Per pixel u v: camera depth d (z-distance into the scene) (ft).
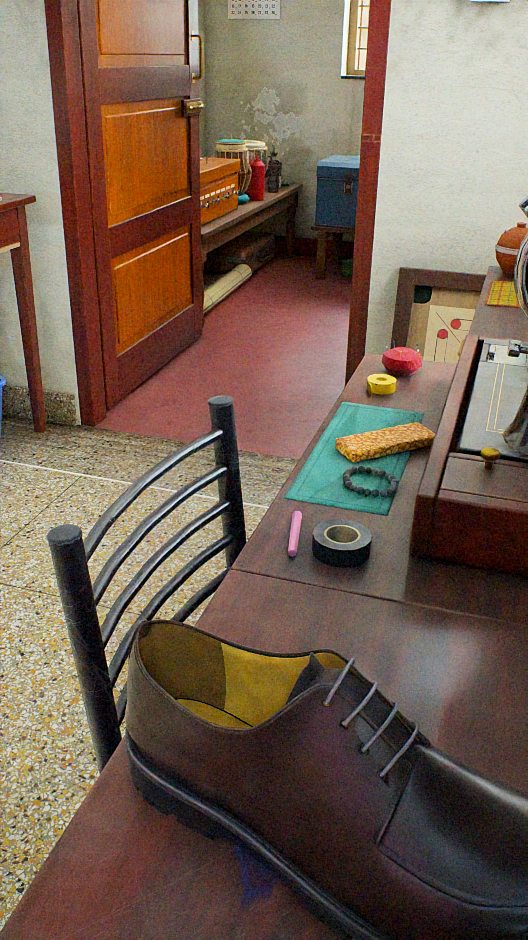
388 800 1.337
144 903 1.463
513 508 2.301
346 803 1.361
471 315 7.269
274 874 1.521
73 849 1.561
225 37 15.778
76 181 8.085
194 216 11.202
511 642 2.138
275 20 15.367
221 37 15.801
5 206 7.660
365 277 7.581
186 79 10.244
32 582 6.595
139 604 6.361
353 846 1.359
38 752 5.002
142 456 8.656
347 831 1.363
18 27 7.545
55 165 8.044
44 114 7.845
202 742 1.479
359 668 2.040
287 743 1.398
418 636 2.155
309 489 2.863
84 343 8.849
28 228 8.444
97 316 8.948
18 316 8.960
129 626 6.117
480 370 3.259
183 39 9.998
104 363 9.376
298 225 16.972
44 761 4.939
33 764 4.916
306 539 2.574
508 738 1.835
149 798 1.646
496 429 2.750
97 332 9.006
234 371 10.974
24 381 9.322
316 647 2.110
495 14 6.332
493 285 5.688
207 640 1.669
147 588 6.551
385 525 2.658
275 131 16.276
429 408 3.535
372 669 2.037
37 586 6.548
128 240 9.449
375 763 1.350
